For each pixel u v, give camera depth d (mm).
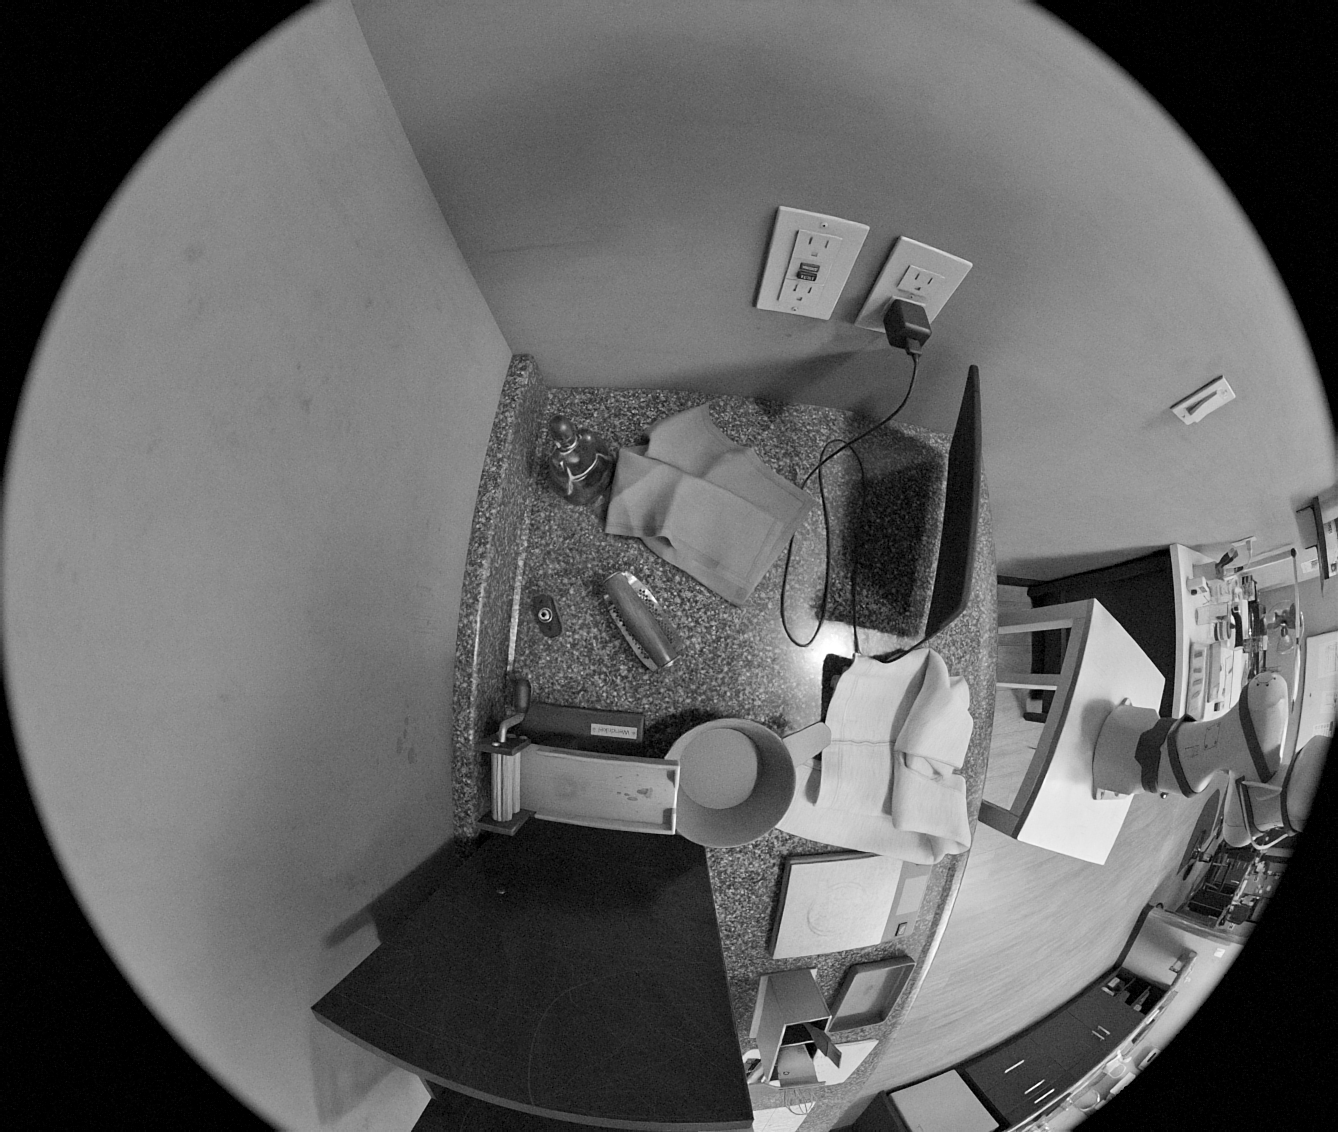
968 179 140
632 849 354
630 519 430
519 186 198
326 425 171
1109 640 432
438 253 226
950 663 427
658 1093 82
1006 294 228
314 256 117
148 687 64
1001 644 1331
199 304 62
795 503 448
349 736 203
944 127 108
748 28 76
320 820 161
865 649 430
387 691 250
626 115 147
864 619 435
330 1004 75
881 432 472
